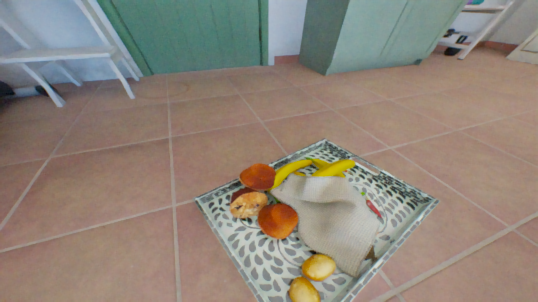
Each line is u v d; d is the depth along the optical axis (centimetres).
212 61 126.1
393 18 104.9
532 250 38.4
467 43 198.8
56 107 84.3
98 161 57.2
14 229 40.3
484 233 41.0
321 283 32.9
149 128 72.0
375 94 101.1
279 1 110.8
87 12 77.1
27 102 87.9
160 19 99.4
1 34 84.9
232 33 116.4
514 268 35.7
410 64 148.5
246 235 39.4
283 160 53.4
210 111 83.4
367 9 95.7
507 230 41.8
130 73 115.2
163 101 90.7
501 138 69.9
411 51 130.7
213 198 46.0
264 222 36.2
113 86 105.1
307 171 54.3
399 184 47.6
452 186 51.4
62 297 31.3
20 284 32.7
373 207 44.3
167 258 36.3
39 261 35.5
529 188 51.2
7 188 48.8
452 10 114.0
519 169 57.0
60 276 33.7
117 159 58.0
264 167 44.2
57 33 90.7
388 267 35.5
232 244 37.9
